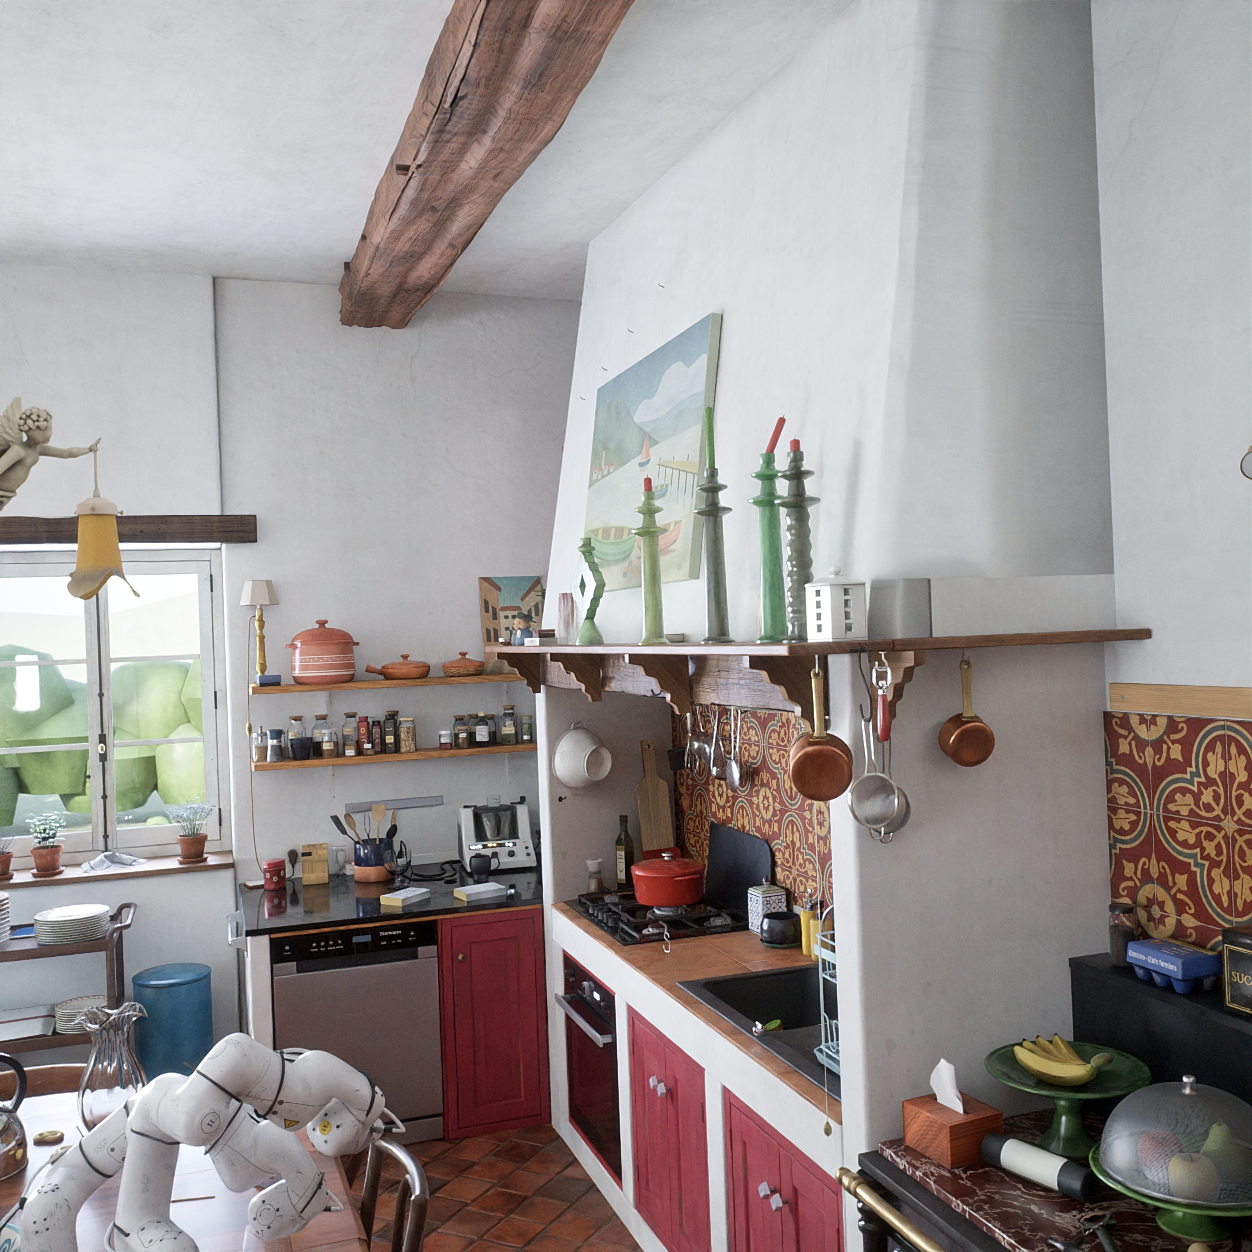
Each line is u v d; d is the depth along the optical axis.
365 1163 4.452
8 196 3.971
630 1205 3.850
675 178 3.781
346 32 2.830
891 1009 2.432
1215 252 2.294
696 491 3.246
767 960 3.729
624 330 4.121
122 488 5.093
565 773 4.623
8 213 4.176
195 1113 1.754
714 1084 3.146
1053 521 2.531
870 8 2.649
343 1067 1.916
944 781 2.481
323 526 5.429
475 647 5.670
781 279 2.943
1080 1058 2.423
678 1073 3.420
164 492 5.146
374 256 4.260
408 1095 4.579
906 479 2.420
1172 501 2.417
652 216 3.961
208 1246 2.306
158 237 4.541
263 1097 1.831
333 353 5.461
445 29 2.798
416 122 3.241
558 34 2.534
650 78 3.131
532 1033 4.738
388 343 5.552
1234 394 2.263
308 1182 1.966
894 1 2.549
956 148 2.473
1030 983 2.538
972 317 2.477
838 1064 2.789
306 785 5.379
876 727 2.411
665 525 3.438
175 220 4.289
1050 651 2.571
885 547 2.402
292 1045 4.448
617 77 3.120
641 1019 3.704
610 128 3.478
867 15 2.659
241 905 4.821
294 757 5.208
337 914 4.589
